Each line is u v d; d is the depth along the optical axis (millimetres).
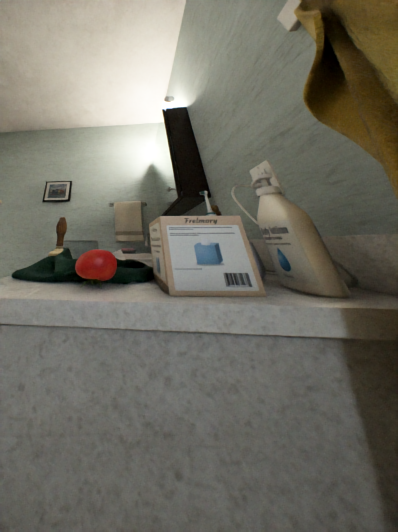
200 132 821
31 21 1000
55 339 195
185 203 859
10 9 948
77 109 1654
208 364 174
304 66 328
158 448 153
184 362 176
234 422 156
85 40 1093
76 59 1206
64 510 143
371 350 168
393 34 182
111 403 168
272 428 152
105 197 1504
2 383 182
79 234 1381
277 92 390
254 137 469
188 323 182
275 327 174
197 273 225
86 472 151
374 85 191
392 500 132
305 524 131
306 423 152
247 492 139
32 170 1709
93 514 141
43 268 352
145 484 145
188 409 162
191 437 154
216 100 658
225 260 231
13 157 1808
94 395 172
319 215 316
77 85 1404
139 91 1460
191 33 864
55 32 1052
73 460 155
